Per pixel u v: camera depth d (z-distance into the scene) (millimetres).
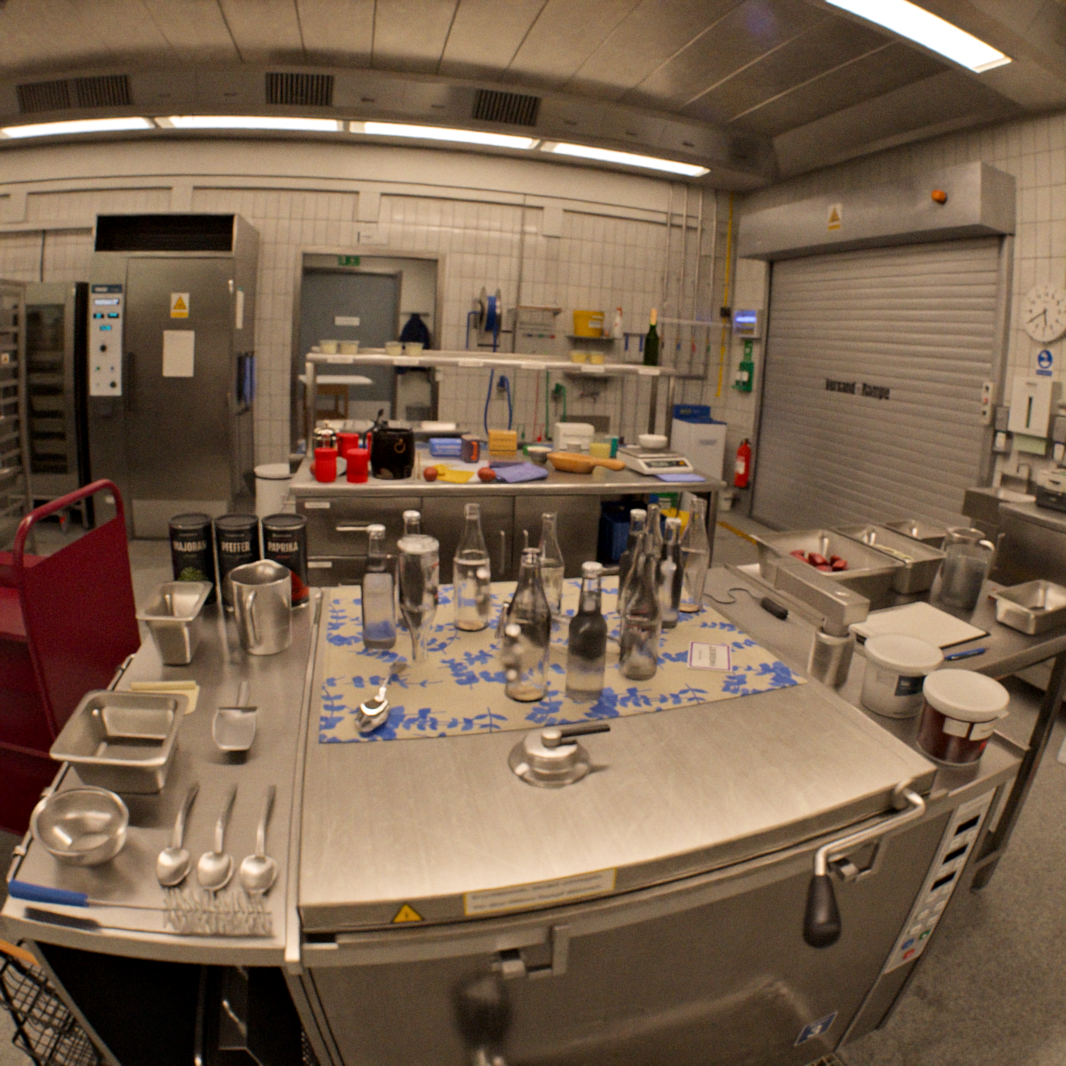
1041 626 1230
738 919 655
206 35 3109
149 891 475
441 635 1049
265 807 641
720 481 2832
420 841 570
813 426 4953
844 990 797
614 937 595
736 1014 709
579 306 5690
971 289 3455
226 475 4030
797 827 629
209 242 3778
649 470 2854
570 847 582
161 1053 546
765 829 614
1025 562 2468
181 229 3690
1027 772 1342
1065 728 2226
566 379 5757
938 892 821
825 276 4781
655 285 5890
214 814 621
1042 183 2938
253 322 4718
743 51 3420
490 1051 578
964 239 3478
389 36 3406
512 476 2571
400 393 9015
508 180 5251
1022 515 2500
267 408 4962
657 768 726
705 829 615
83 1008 410
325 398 8744
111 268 3555
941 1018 1001
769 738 793
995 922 1281
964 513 3219
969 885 1452
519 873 540
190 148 4355
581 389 5816
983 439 3373
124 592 1466
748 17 2992
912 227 3524
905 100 3613
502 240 5379
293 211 4781
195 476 3958
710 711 862
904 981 883
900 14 2259
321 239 4895
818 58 3359
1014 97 2780
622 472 2908
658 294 5913
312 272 8385
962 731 784
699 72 3811
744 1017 719
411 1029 536
